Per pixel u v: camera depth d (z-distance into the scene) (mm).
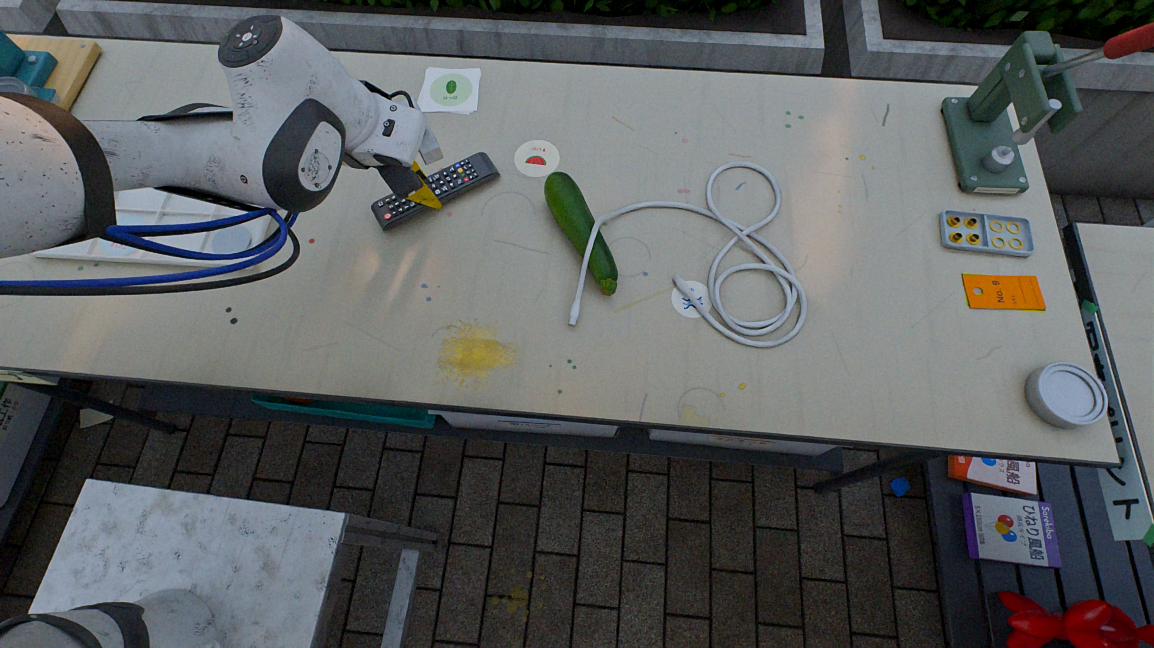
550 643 1256
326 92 587
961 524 1219
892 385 743
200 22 1379
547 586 1299
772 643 1247
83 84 970
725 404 738
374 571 1319
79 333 794
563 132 911
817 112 916
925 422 724
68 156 392
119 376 770
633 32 1319
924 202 848
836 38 1490
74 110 949
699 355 764
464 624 1273
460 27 1336
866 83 937
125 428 1459
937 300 787
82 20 1404
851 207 847
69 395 1156
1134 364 747
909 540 1321
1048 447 709
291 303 805
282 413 1342
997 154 824
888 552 1315
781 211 847
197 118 583
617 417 734
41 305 812
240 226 847
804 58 1312
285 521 813
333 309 800
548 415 738
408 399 749
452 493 1382
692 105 927
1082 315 798
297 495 1387
